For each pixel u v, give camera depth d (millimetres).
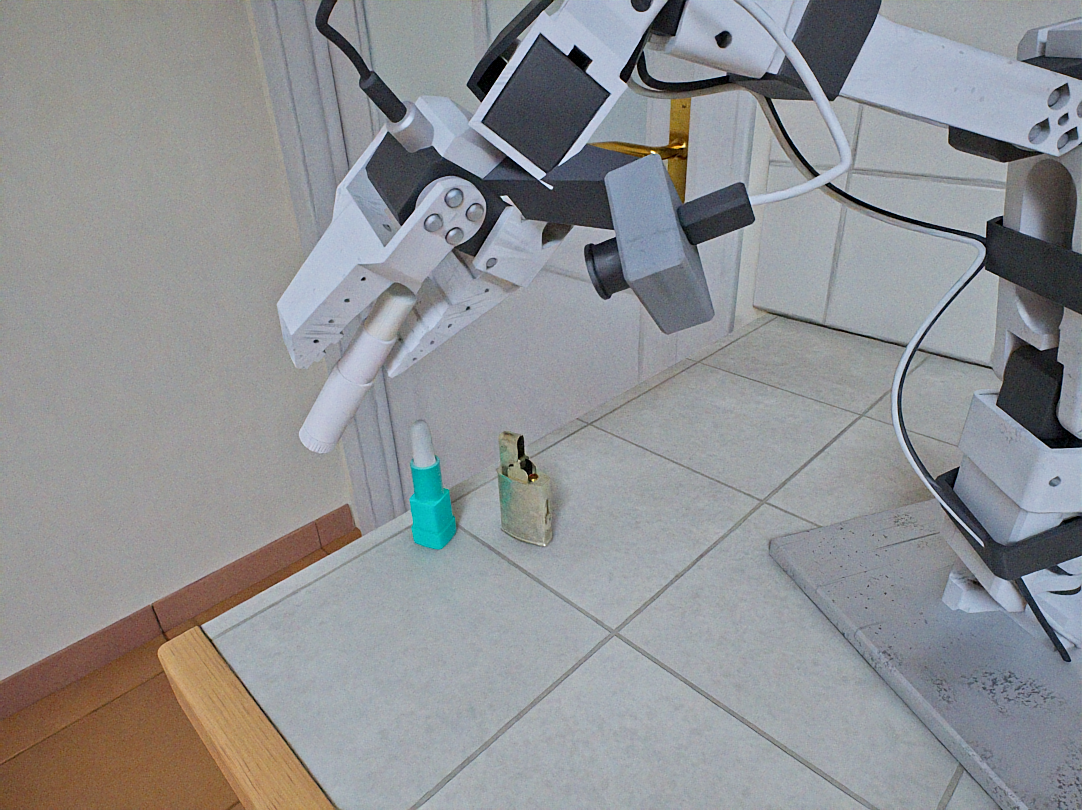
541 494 395
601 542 414
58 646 1415
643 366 1014
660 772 285
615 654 339
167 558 1522
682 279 175
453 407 1448
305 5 1239
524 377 1235
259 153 1387
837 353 634
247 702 321
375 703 320
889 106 203
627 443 511
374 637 355
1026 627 327
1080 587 324
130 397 1361
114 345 1311
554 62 189
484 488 467
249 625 366
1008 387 289
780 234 690
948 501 296
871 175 609
